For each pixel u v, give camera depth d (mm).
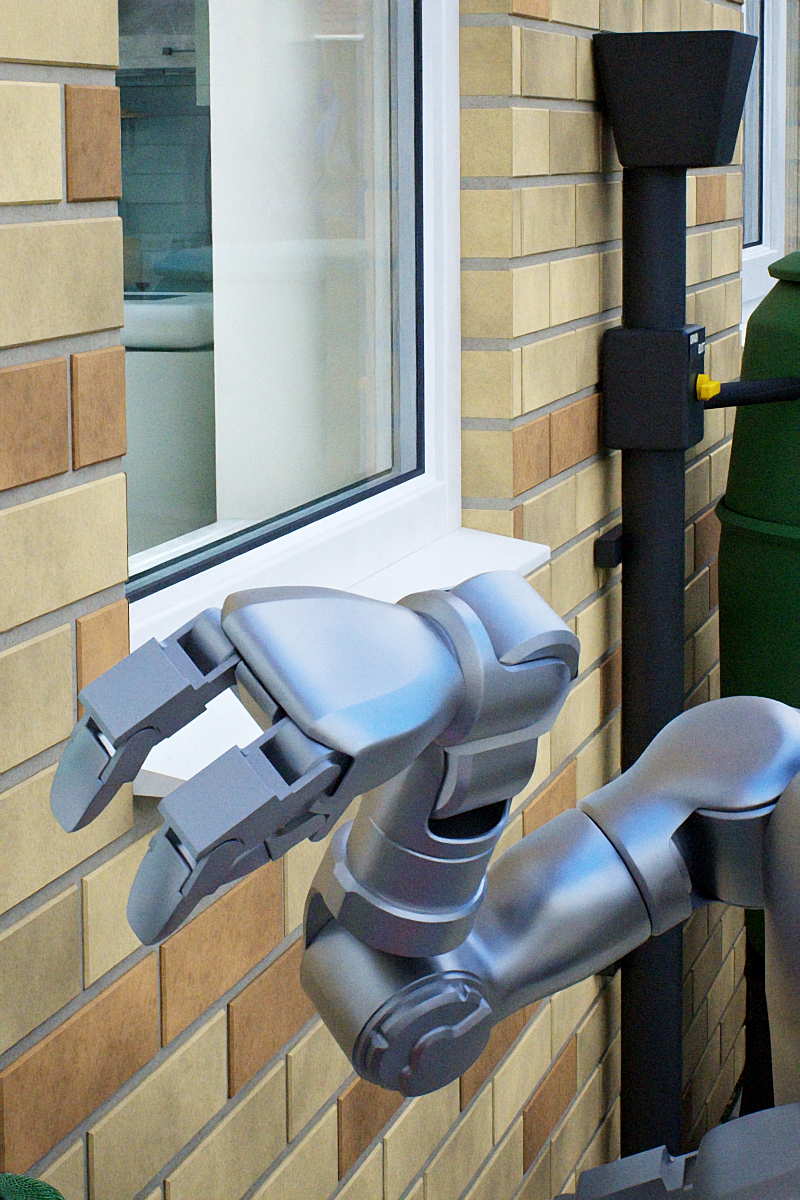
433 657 914
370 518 2057
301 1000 1764
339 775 876
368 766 874
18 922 1327
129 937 1467
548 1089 2498
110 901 1439
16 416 1305
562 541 2499
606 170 2658
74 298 1372
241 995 1651
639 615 2657
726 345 3402
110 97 1412
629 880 1068
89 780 900
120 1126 1460
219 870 865
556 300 2455
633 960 2699
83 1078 1408
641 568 2650
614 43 2552
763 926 3012
